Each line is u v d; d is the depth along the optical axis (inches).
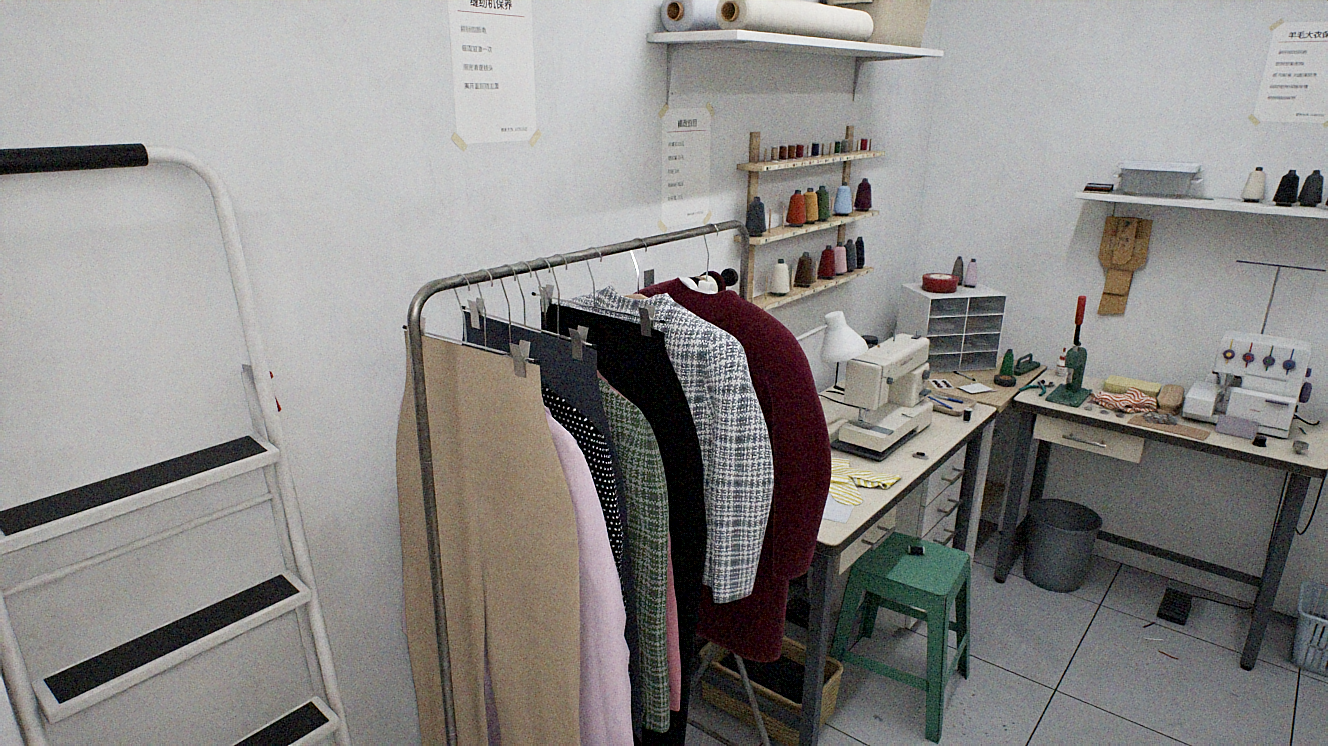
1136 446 109.01
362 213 58.95
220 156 50.72
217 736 59.00
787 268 101.70
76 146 44.28
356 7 55.35
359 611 66.31
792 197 101.04
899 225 132.62
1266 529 118.46
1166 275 118.24
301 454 59.33
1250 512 119.17
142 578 52.56
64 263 45.63
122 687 47.26
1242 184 110.07
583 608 52.37
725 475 60.75
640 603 56.40
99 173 45.99
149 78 46.88
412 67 59.52
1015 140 126.23
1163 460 124.62
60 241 45.26
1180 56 110.76
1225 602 122.37
